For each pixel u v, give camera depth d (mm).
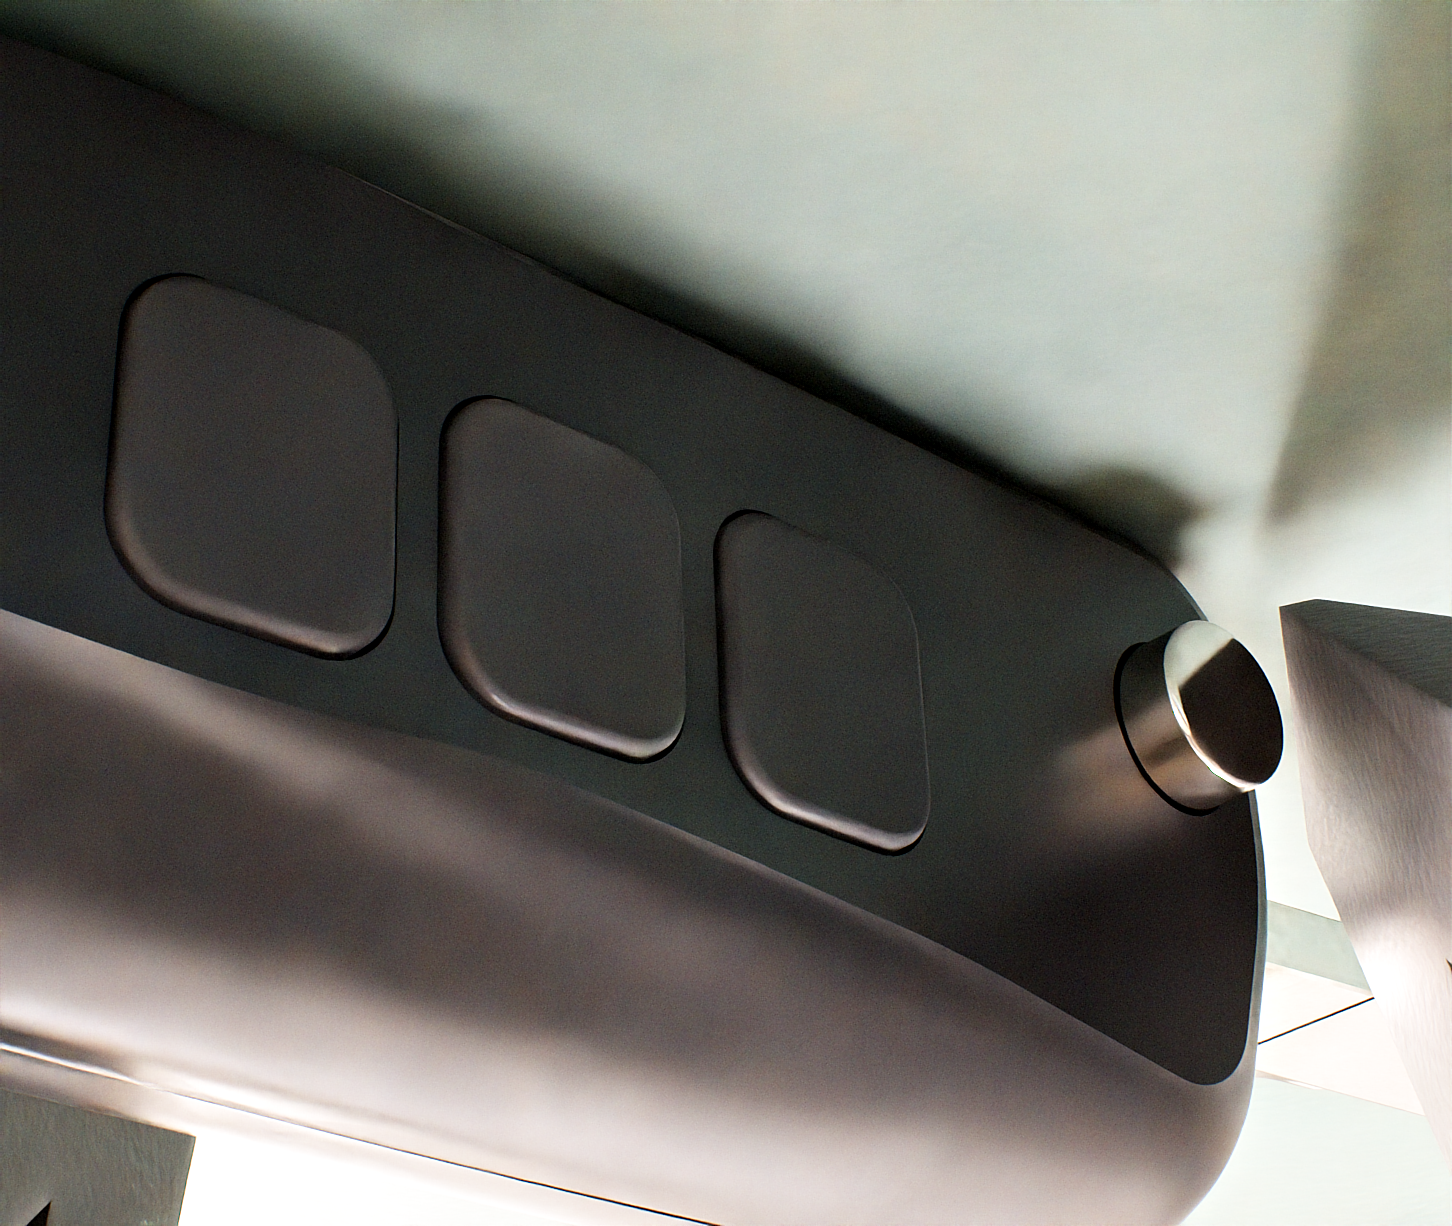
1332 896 106
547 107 83
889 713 91
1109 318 94
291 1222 180
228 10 79
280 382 78
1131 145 86
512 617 80
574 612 82
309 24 80
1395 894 95
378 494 79
